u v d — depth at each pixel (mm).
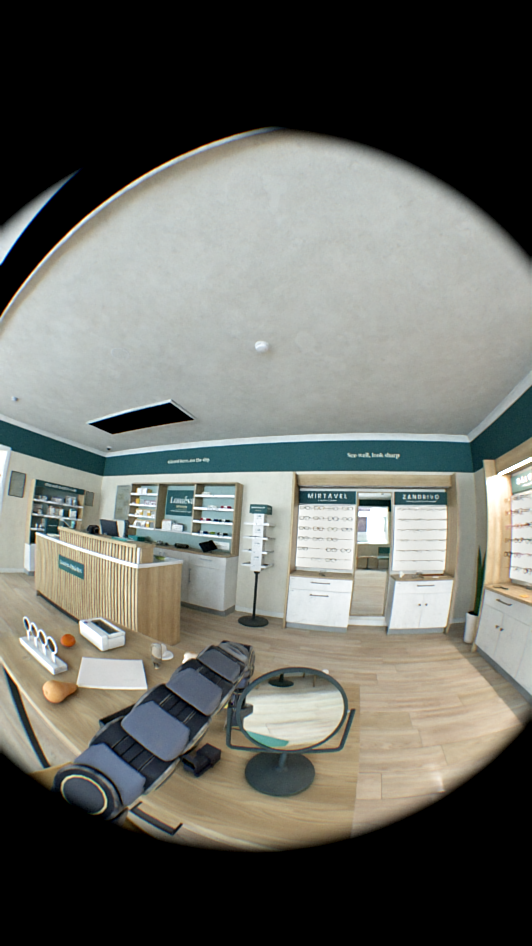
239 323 1589
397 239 713
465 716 797
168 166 408
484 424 2296
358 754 333
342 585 2865
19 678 388
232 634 2718
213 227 811
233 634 2720
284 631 2891
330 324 1503
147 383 2437
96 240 754
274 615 3454
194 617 3169
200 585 3482
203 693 190
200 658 243
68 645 677
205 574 3483
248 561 3749
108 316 1410
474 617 1843
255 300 1358
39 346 1554
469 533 2667
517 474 1671
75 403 2787
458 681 1231
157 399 2808
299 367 2085
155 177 461
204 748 348
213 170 469
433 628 2365
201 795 226
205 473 4266
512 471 1691
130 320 1493
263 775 288
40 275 846
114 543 2022
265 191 592
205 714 168
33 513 3407
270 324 1581
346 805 185
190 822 152
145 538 4490
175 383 2456
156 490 4570
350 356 1824
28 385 2159
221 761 336
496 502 1825
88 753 92
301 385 2381
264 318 1524
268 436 3887
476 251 545
